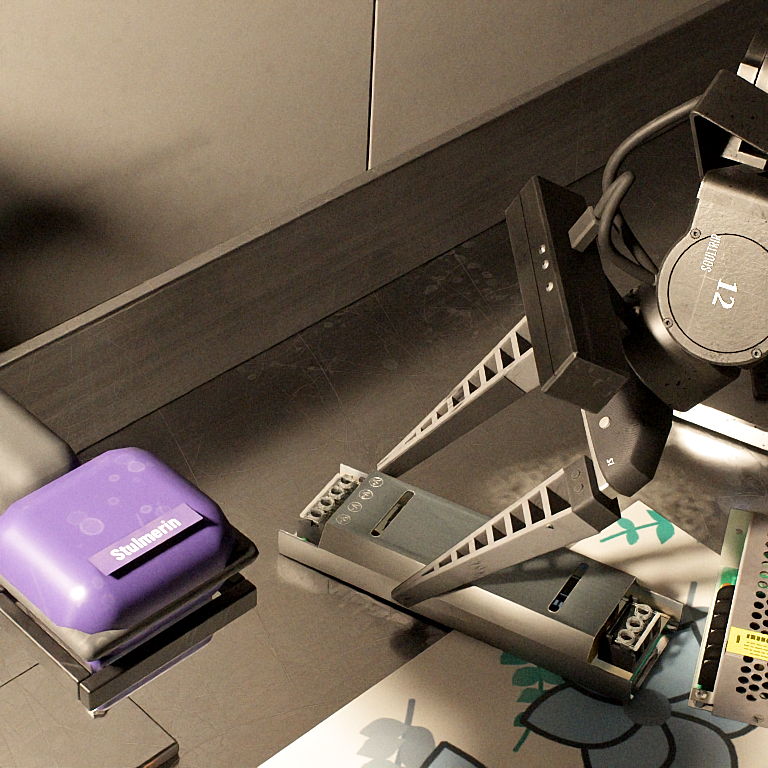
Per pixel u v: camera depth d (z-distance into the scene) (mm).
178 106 1054
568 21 1276
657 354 854
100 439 1017
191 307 1015
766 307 773
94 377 988
